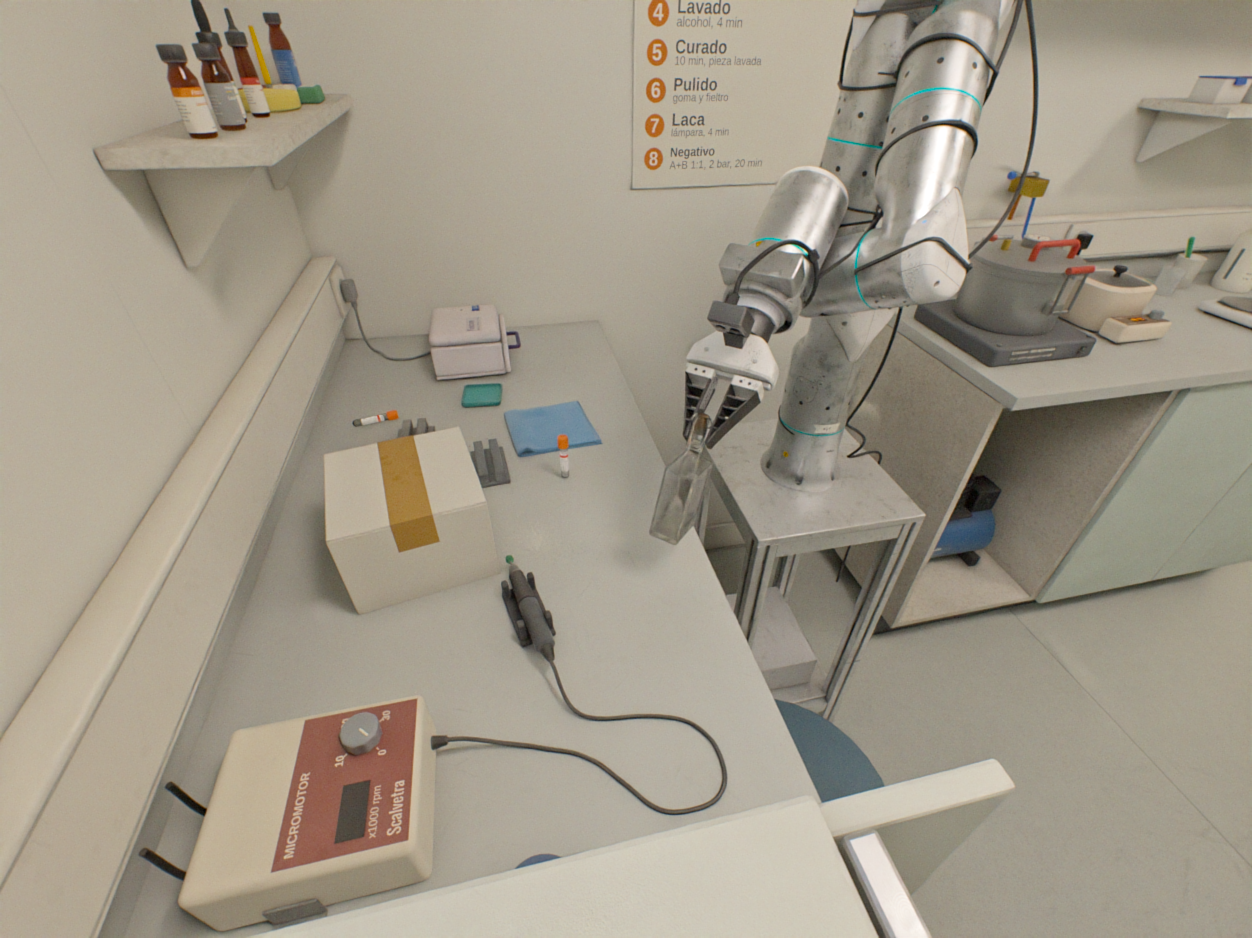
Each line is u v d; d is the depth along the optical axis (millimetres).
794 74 1205
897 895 174
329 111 877
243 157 595
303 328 955
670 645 683
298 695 626
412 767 493
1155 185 1577
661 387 1614
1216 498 1612
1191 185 1603
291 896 446
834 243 748
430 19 1026
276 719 605
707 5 1100
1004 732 1540
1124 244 1614
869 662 1706
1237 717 1582
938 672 1682
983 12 666
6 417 431
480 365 1176
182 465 629
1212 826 1362
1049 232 1534
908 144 678
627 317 1462
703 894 174
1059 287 1219
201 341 724
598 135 1198
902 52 764
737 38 1143
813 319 938
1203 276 1762
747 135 1257
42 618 439
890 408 1552
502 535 828
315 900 455
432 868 499
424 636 689
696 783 558
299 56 1017
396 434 1029
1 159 458
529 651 674
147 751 461
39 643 433
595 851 183
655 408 1654
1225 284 1656
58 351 490
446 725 602
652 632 697
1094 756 1492
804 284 696
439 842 515
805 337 974
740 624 1147
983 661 1714
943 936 1190
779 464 1117
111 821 415
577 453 989
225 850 442
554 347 1317
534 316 1405
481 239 1270
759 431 1271
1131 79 1381
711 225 1367
